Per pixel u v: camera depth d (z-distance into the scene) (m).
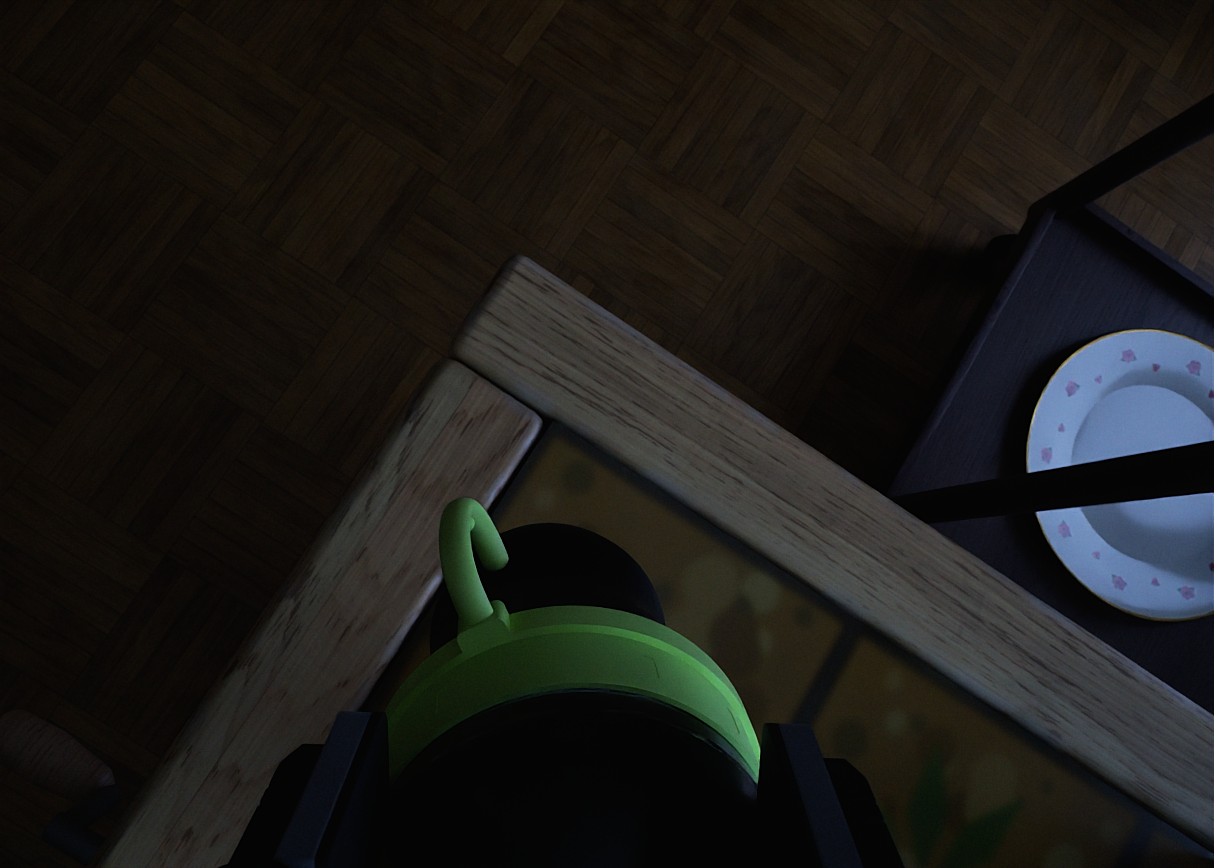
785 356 1.162
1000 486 0.794
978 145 1.241
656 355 0.447
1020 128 1.253
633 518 0.436
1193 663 1.051
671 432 0.443
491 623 0.181
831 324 1.176
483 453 0.428
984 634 0.453
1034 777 0.448
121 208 1.066
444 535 0.190
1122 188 1.265
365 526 0.416
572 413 0.437
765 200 1.185
